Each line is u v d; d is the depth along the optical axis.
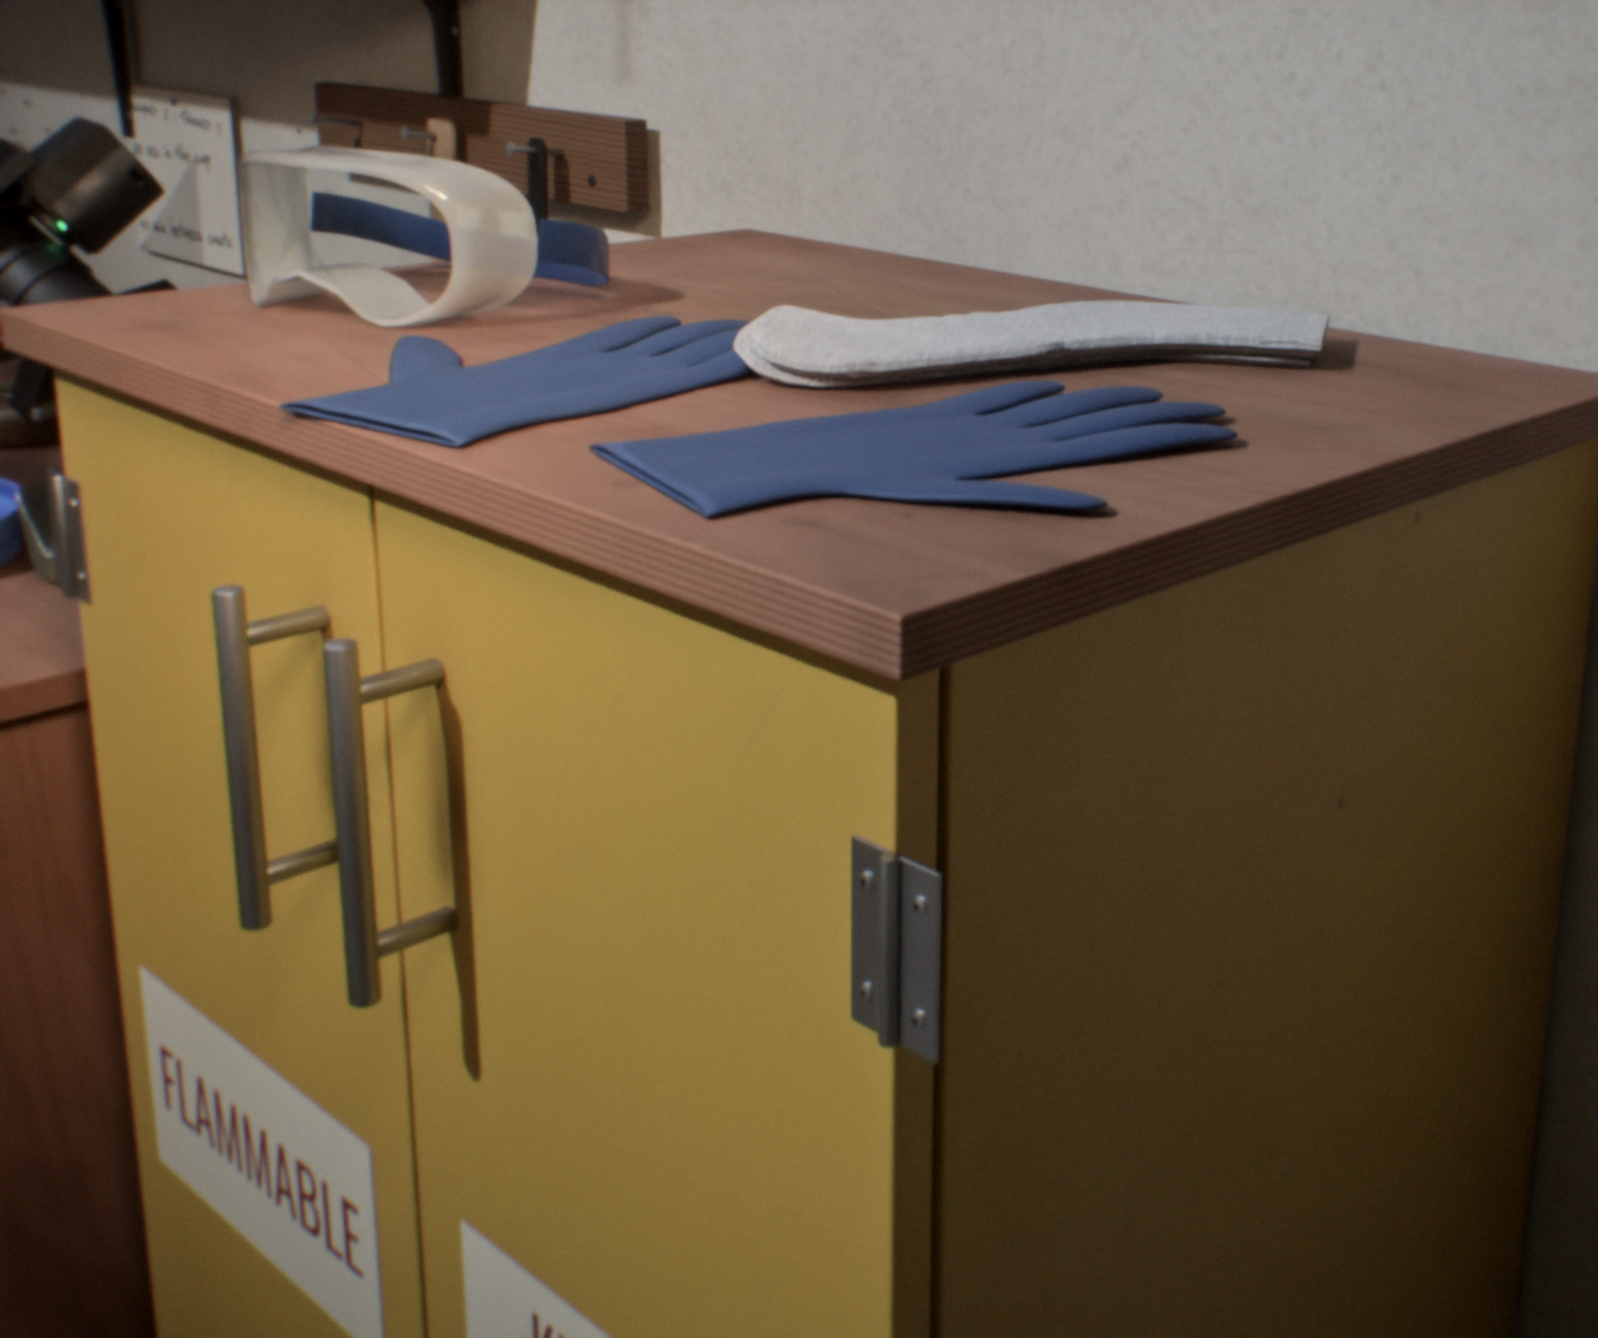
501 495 0.641
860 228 1.174
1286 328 0.862
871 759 0.561
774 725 0.589
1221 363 0.855
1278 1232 0.775
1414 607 0.758
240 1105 0.916
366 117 1.477
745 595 0.563
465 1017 0.753
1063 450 0.678
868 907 0.571
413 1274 0.825
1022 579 0.554
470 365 0.811
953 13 1.092
